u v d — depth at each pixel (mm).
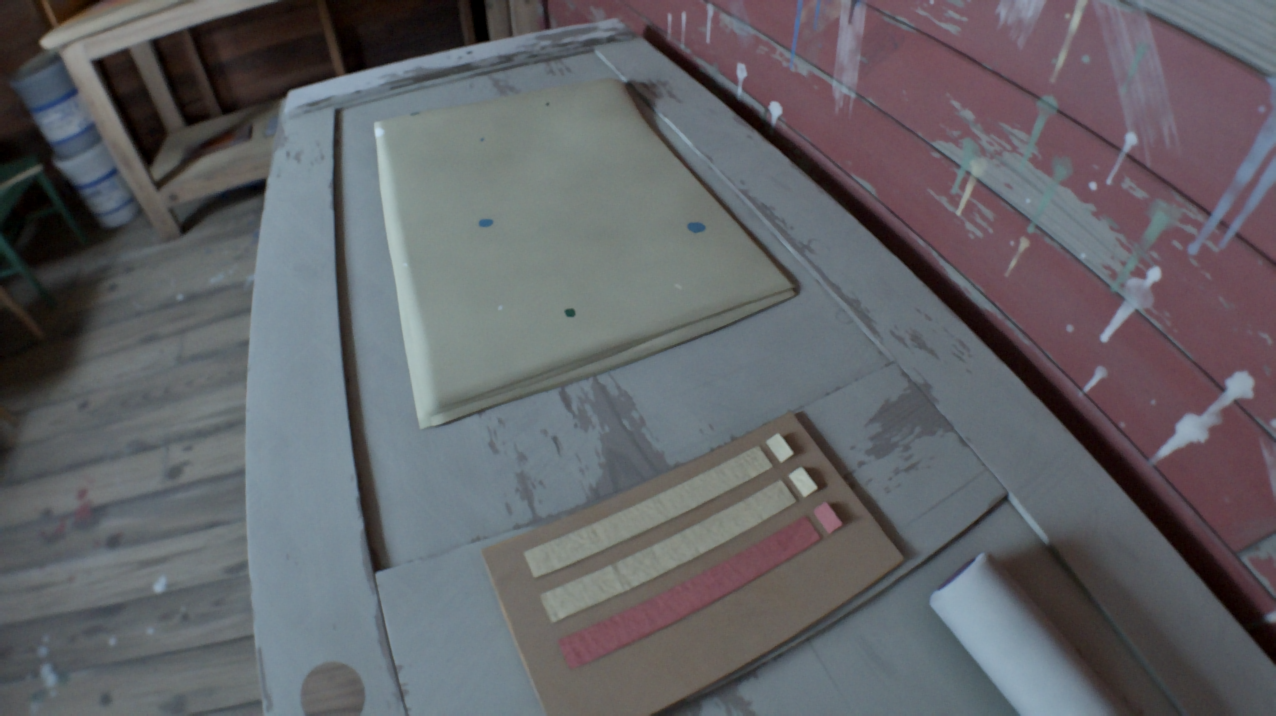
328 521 418
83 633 792
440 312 606
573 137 871
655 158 831
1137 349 425
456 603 374
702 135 874
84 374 1335
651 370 556
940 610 335
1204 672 263
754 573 387
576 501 451
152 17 1375
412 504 443
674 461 479
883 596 374
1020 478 430
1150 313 407
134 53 1785
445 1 2404
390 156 812
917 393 512
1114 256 436
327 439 479
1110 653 301
